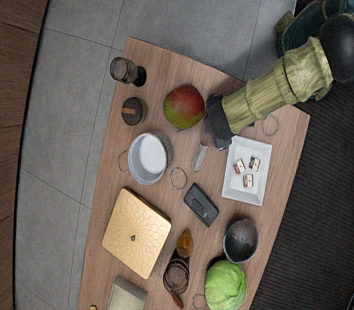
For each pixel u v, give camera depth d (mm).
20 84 1643
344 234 1651
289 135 873
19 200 1969
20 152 1913
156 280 1000
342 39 355
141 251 945
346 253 1664
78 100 1793
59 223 1931
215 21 1613
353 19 373
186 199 913
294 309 1766
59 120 1830
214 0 1596
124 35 1698
